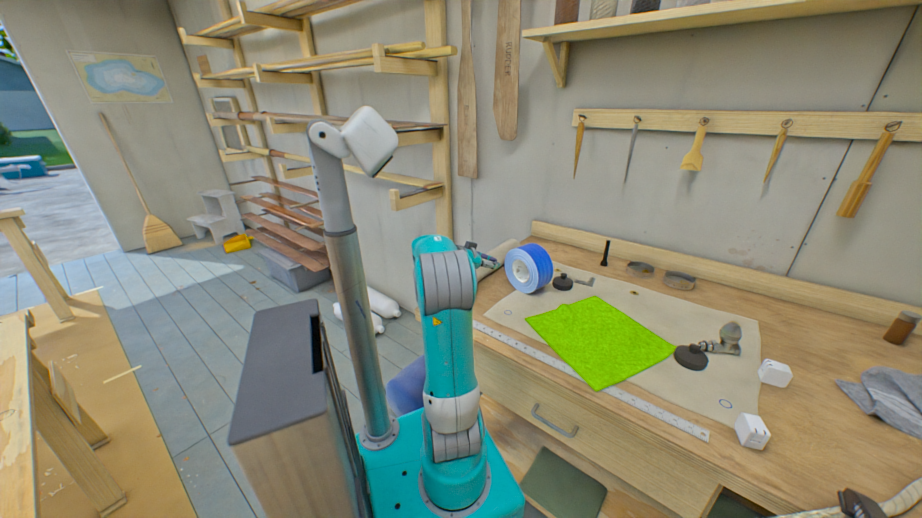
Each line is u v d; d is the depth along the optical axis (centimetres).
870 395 67.2
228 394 174.2
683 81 97.8
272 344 40.6
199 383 181.1
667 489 64.8
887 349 79.9
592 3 94.8
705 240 108.6
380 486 64.7
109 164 314.2
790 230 94.6
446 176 165.6
